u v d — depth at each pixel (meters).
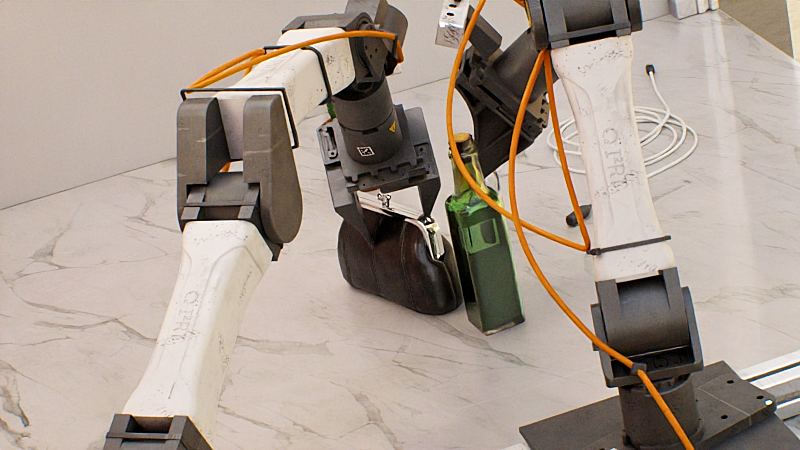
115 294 2.319
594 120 1.693
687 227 2.198
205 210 1.764
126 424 1.638
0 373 2.199
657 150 2.386
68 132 2.592
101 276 2.369
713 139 2.384
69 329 2.262
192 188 1.774
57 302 2.330
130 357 2.176
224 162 1.796
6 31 2.520
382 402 1.993
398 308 2.160
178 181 1.774
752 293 2.044
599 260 1.693
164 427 1.650
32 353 2.227
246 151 1.750
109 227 2.488
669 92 2.529
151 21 2.568
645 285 1.698
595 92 1.692
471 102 2.045
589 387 1.944
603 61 1.692
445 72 2.706
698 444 1.719
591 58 1.693
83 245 2.456
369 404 1.995
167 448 1.610
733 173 2.294
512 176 1.736
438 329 2.103
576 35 1.690
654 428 1.705
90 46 2.558
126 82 2.589
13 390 2.159
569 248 2.207
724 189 2.262
